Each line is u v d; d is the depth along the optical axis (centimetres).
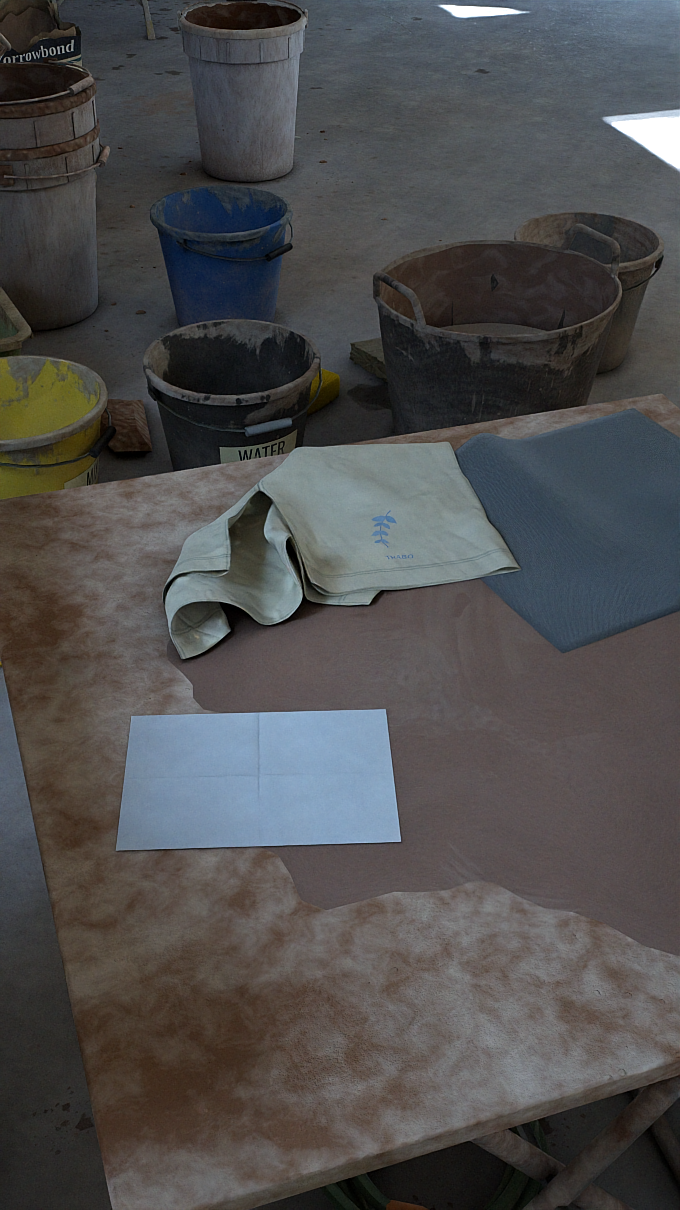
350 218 364.2
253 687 94.7
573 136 424.1
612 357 287.5
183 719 91.7
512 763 88.5
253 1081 69.1
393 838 82.9
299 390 229.9
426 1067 69.9
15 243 290.0
